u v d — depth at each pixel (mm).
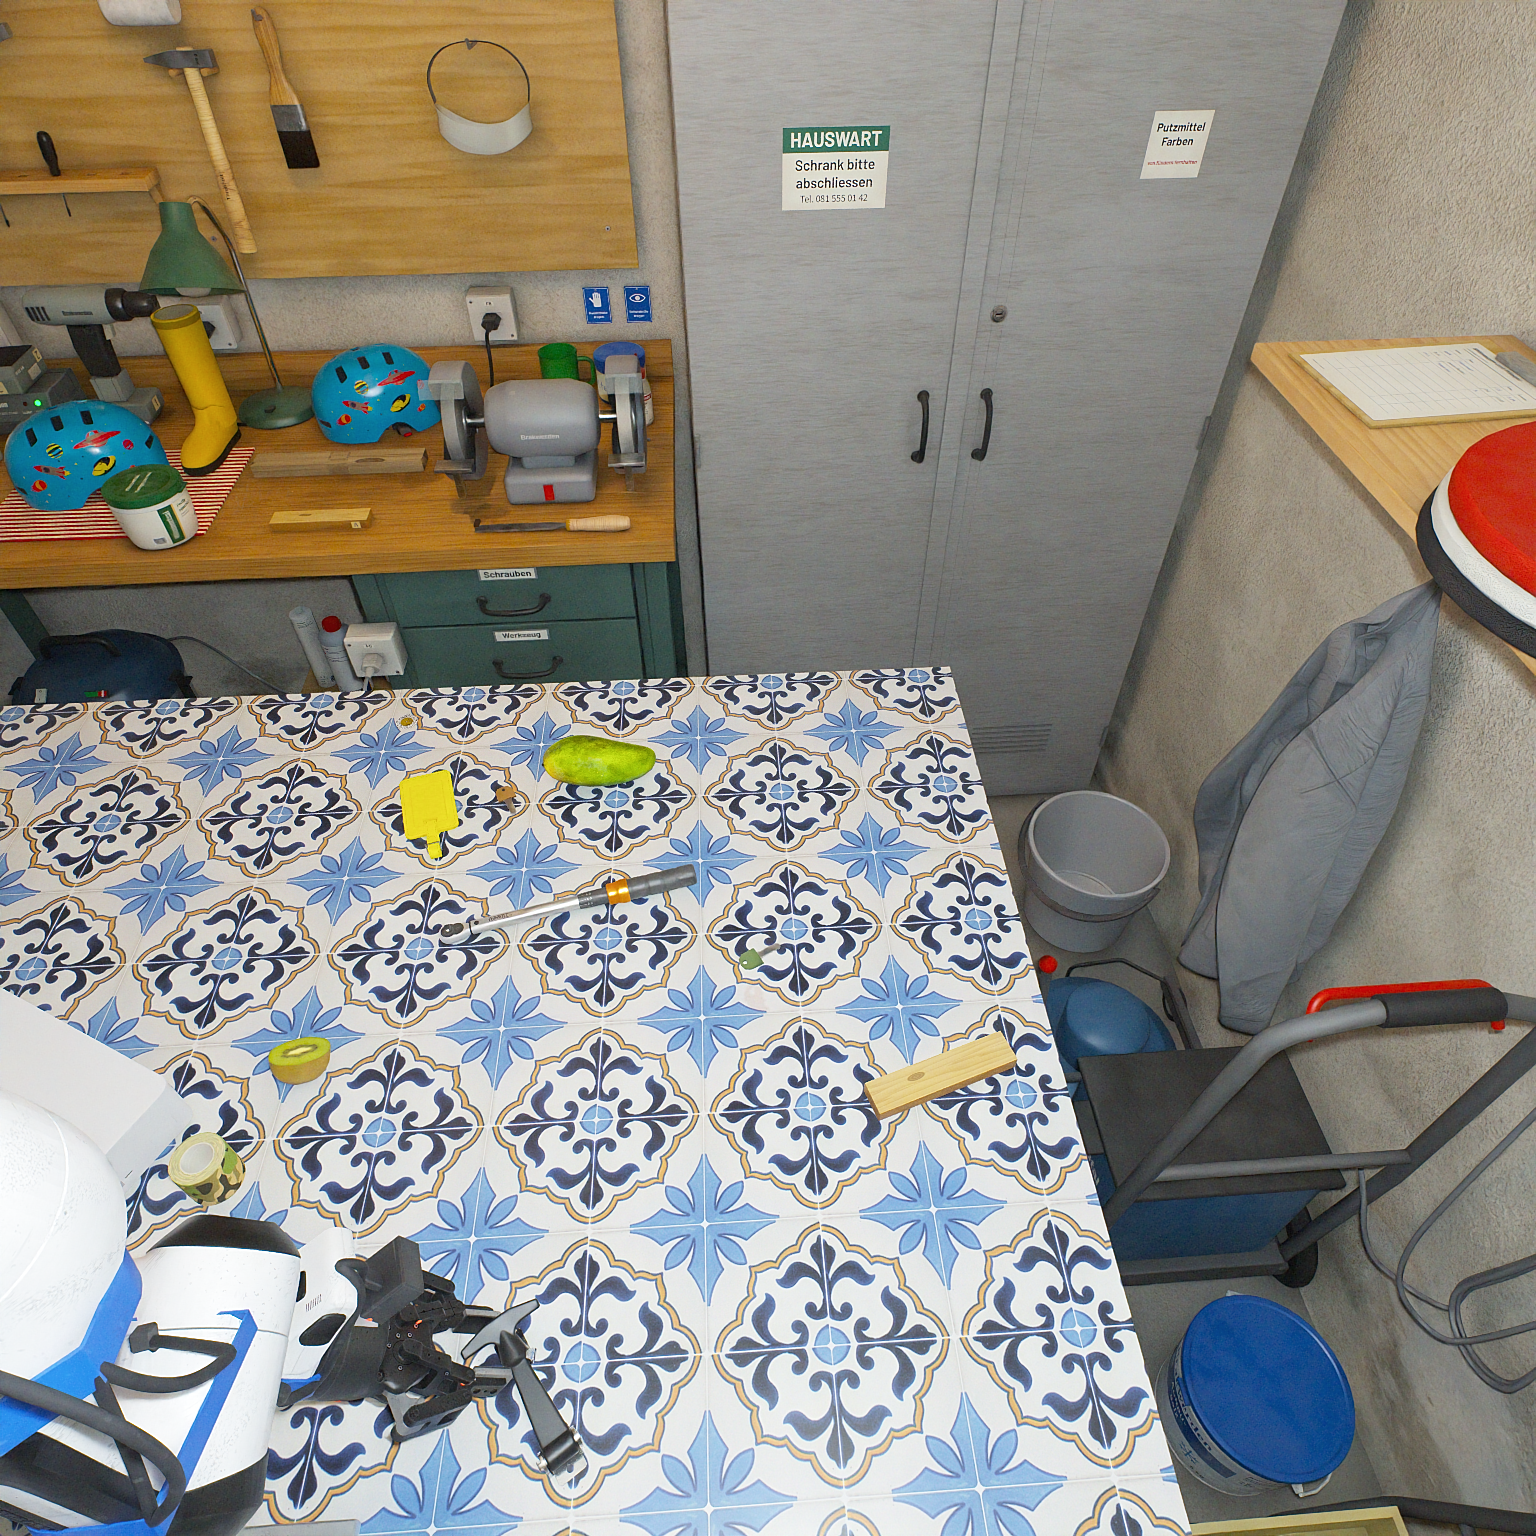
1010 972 1141
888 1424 839
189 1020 1101
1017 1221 952
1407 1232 1413
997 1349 877
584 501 1740
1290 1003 1676
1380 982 1446
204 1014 1107
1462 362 1077
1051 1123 1018
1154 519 1894
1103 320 1615
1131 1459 822
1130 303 1598
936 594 1981
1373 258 1382
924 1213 957
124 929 1185
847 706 1449
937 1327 889
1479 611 766
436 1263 927
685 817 1303
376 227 1829
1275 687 1678
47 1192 433
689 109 1367
